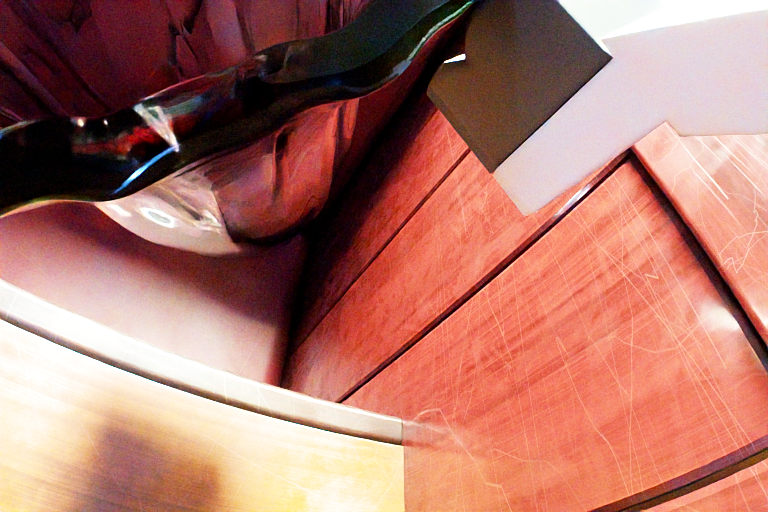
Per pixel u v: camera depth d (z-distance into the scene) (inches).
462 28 22.06
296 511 6.58
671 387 4.98
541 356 7.17
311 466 7.42
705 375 4.68
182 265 19.53
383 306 13.71
